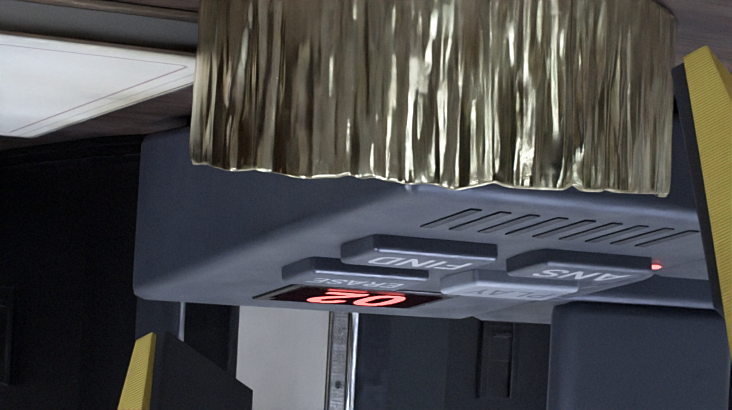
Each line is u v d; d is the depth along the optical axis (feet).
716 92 0.541
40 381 1.367
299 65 0.637
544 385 1.876
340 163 0.632
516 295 1.117
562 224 0.929
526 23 0.634
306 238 0.956
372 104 0.628
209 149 0.671
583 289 1.183
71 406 1.319
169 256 1.113
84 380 1.307
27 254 1.407
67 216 1.351
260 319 2.138
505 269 1.076
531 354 1.866
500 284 1.079
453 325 1.807
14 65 0.804
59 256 1.357
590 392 1.230
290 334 2.151
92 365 1.301
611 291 1.243
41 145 1.403
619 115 0.659
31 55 0.770
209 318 1.277
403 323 1.782
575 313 1.228
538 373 1.871
